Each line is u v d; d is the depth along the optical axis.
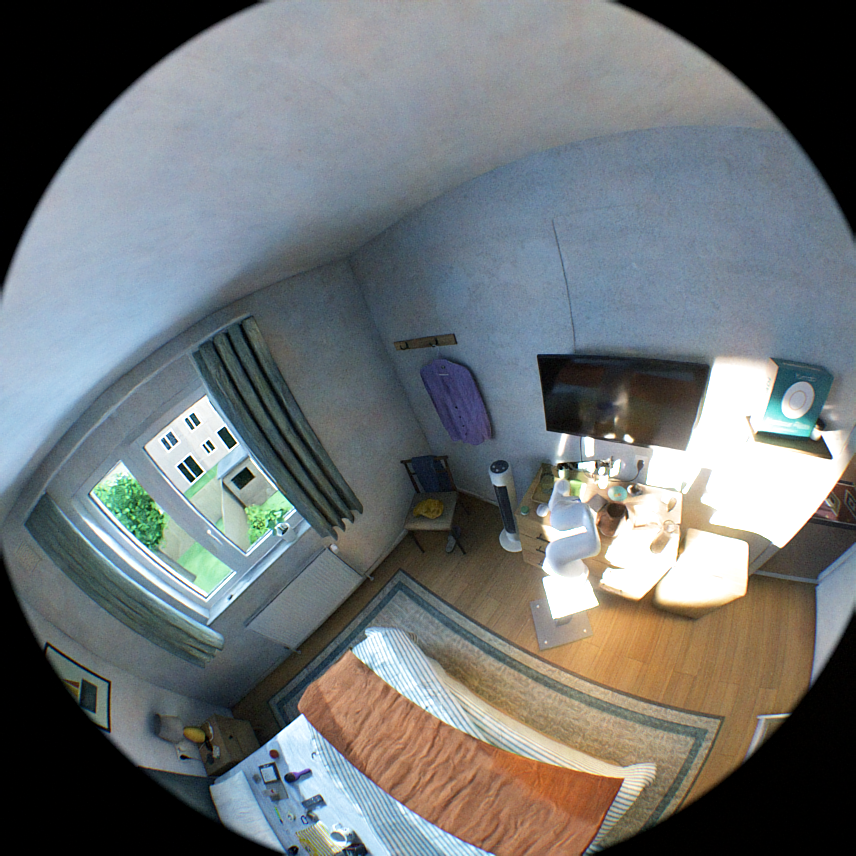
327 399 1.685
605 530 1.002
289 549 1.516
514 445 1.721
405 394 2.208
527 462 1.738
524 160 0.624
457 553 2.091
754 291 0.364
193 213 0.272
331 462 1.583
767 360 0.427
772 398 0.407
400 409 2.191
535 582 1.631
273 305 1.286
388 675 0.895
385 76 0.162
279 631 1.375
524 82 0.201
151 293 0.403
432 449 2.522
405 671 0.902
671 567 1.002
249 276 0.885
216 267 0.587
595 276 0.787
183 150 0.114
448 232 1.045
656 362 0.698
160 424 0.923
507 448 1.788
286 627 1.425
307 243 0.905
